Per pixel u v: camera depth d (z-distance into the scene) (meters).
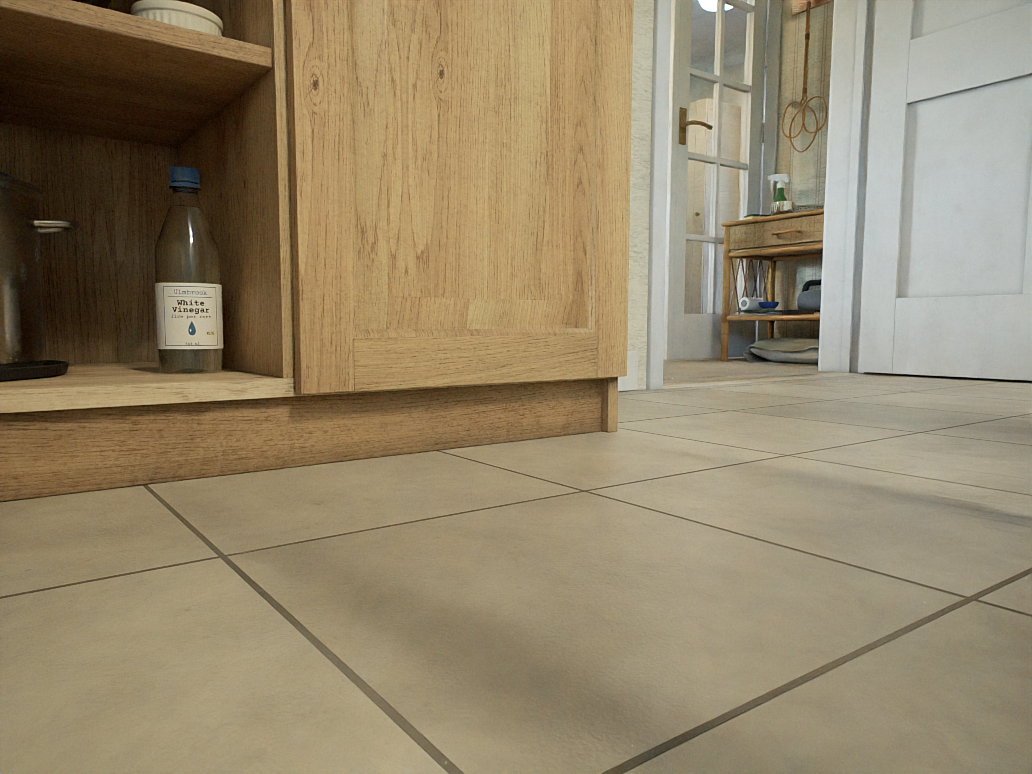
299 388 0.772
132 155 1.070
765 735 0.283
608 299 1.022
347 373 0.797
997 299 2.046
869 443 0.980
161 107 0.898
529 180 0.929
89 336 1.052
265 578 0.454
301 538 0.539
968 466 0.825
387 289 0.822
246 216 0.852
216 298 0.855
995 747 0.279
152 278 1.095
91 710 0.302
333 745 0.276
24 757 0.271
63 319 1.032
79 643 0.365
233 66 0.753
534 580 0.451
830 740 0.281
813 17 3.205
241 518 0.594
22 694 0.316
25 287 0.769
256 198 0.820
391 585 0.442
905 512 0.621
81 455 0.684
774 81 3.348
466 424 0.935
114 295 1.067
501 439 0.969
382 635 0.371
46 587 0.442
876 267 2.301
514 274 0.924
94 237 1.048
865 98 2.353
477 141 0.879
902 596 0.429
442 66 0.845
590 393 1.059
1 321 0.739
